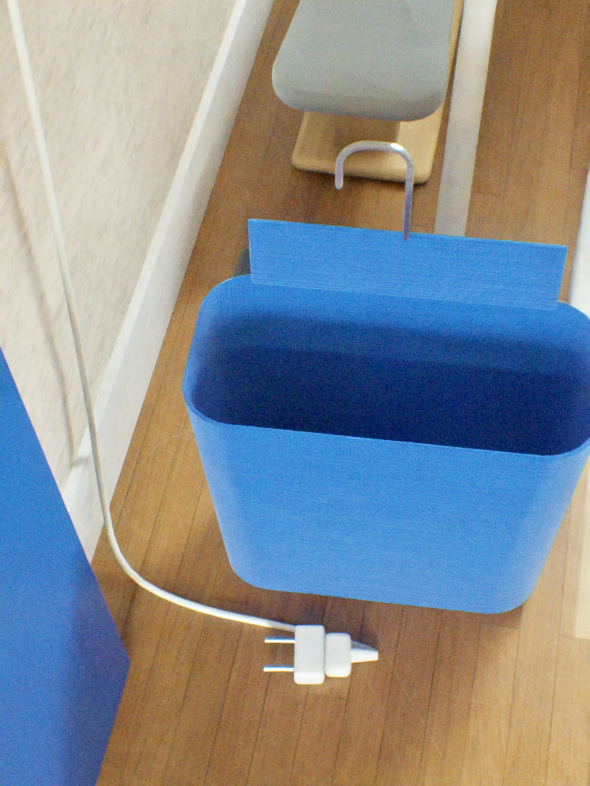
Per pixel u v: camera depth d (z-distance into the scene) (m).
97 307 0.864
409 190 0.719
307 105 1.003
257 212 1.089
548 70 1.185
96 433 0.855
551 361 0.808
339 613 0.874
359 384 0.849
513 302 0.775
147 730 0.829
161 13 0.914
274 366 0.847
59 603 0.722
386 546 0.813
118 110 0.848
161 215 0.990
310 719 0.832
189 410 0.741
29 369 0.752
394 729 0.827
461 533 0.788
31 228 0.723
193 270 1.053
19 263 0.712
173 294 1.023
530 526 0.773
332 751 0.819
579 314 0.771
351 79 0.999
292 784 0.807
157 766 0.815
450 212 0.988
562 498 0.757
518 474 0.727
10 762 0.675
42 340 0.767
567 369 0.802
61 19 0.723
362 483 0.756
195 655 0.859
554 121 1.147
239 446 0.741
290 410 0.876
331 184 1.106
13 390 0.638
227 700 0.840
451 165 0.982
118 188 0.873
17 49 0.632
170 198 1.000
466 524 0.778
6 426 0.633
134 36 0.860
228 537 0.845
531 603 0.877
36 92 0.701
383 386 0.847
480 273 0.760
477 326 0.798
